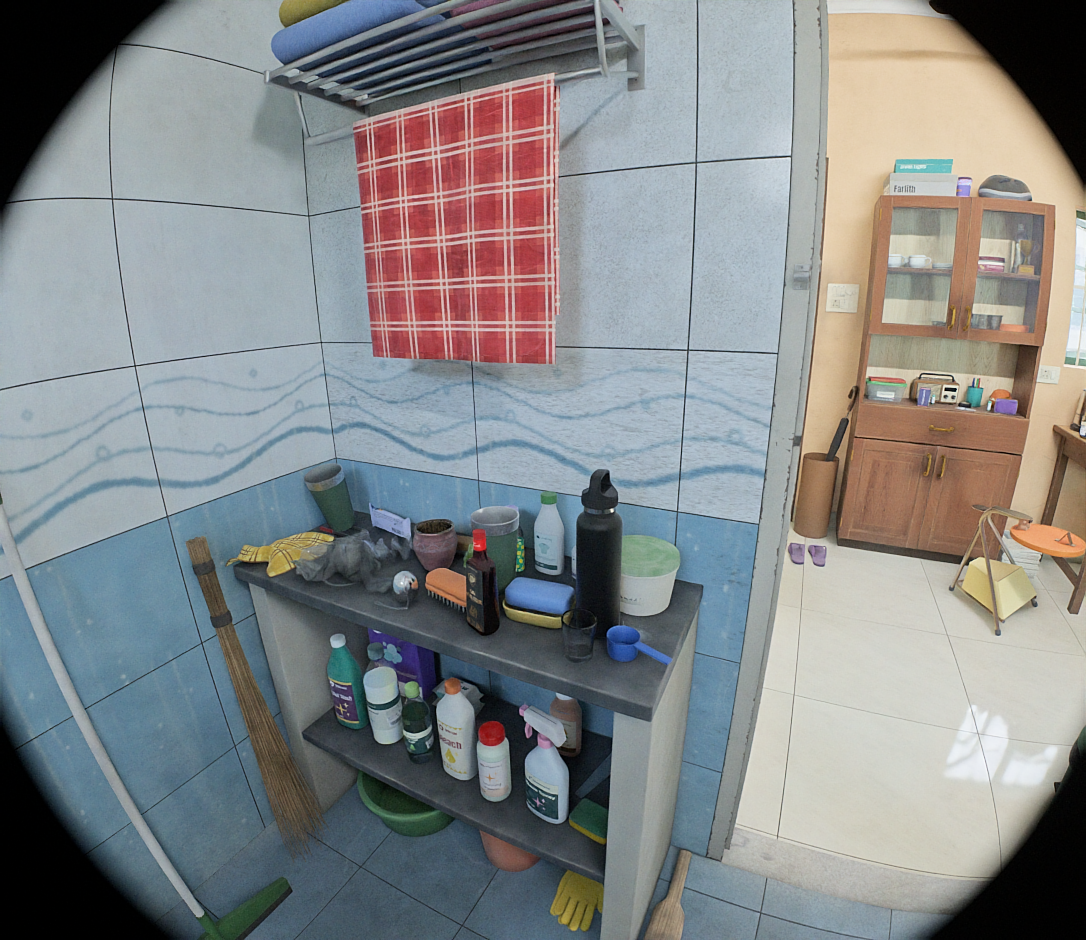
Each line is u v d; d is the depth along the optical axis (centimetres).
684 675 95.5
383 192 87.8
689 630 93.2
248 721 108.7
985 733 147.3
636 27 77.2
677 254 85.6
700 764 112.0
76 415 81.0
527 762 99.1
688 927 102.8
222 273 101.9
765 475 89.5
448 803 104.1
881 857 113.6
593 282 93.2
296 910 104.8
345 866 116.9
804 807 130.7
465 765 108.1
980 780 130.5
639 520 102.3
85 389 81.8
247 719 108.9
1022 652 183.1
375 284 94.3
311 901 107.4
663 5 74.8
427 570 106.5
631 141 83.5
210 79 90.8
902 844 116.0
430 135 81.4
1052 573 238.7
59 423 78.5
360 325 120.3
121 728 91.5
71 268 76.4
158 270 90.2
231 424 108.8
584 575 81.1
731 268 82.5
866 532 268.3
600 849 93.9
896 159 222.6
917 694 168.3
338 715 123.8
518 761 114.9
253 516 116.3
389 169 86.0
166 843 99.6
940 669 179.5
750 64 72.4
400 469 127.2
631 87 80.5
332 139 91.0
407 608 92.9
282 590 101.5
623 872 85.0
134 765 93.8
